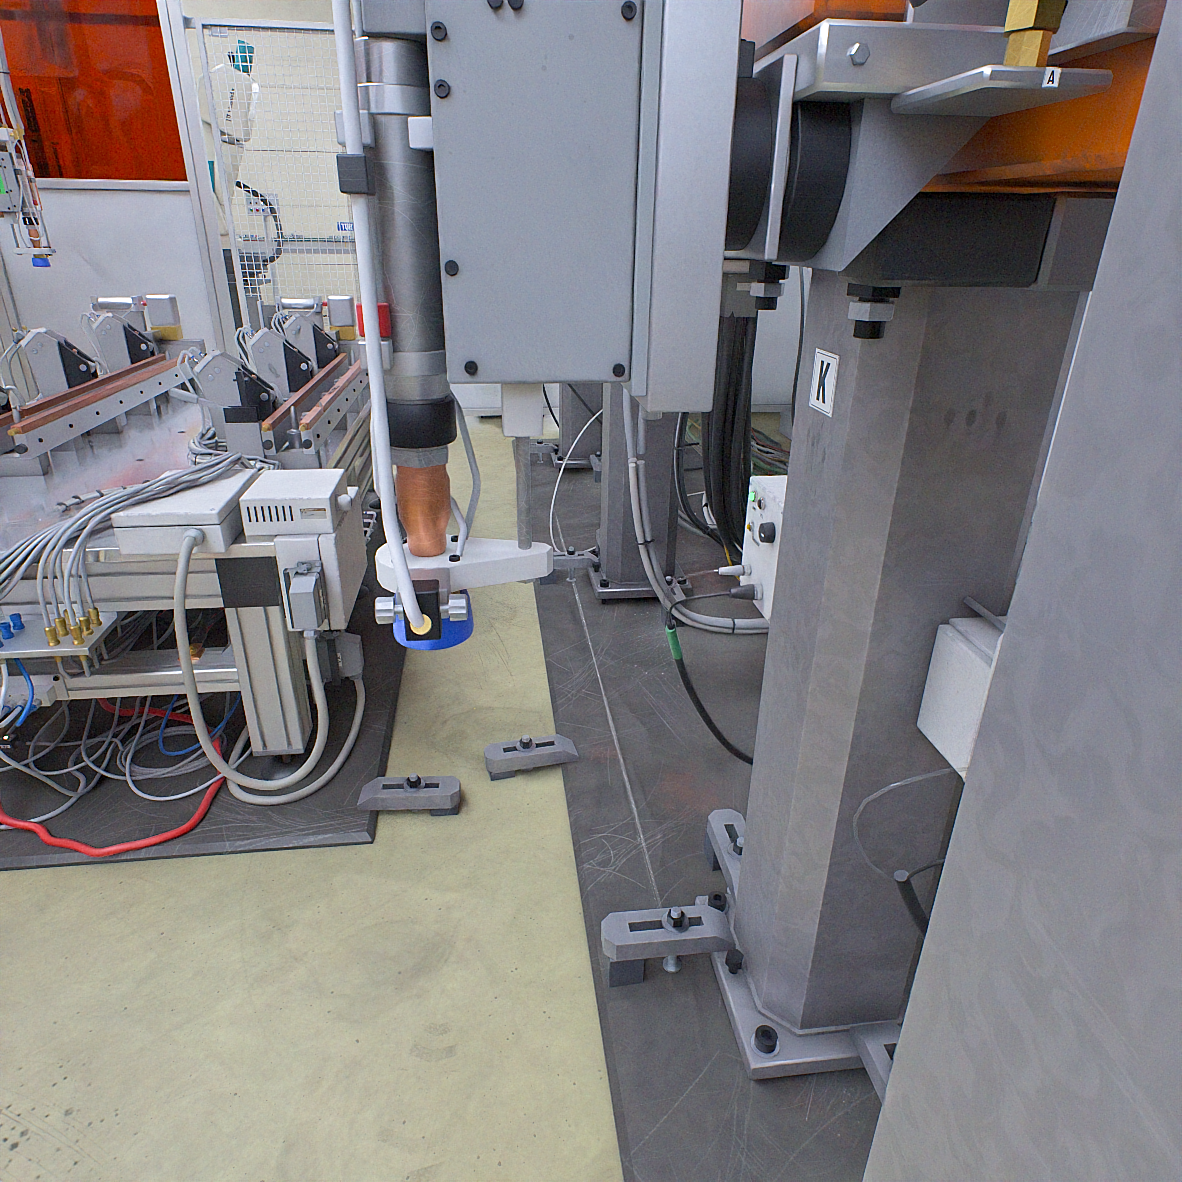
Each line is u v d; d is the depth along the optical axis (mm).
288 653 1545
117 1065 1118
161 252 4253
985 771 349
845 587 837
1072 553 291
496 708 1967
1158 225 248
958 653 806
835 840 953
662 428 2291
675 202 429
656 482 2357
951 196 478
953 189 577
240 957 1286
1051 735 306
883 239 483
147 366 2609
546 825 1581
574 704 1951
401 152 440
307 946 1307
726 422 1737
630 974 1214
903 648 849
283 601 1513
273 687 1563
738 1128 1030
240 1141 1027
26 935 1320
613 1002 1196
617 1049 1128
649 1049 1128
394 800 1579
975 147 483
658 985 1224
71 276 4248
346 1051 1141
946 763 924
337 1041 1155
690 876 1433
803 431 891
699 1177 976
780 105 428
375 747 1778
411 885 1432
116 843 1491
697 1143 1012
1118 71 374
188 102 3981
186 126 4021
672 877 1430
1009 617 328
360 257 428
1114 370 268
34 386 4432
